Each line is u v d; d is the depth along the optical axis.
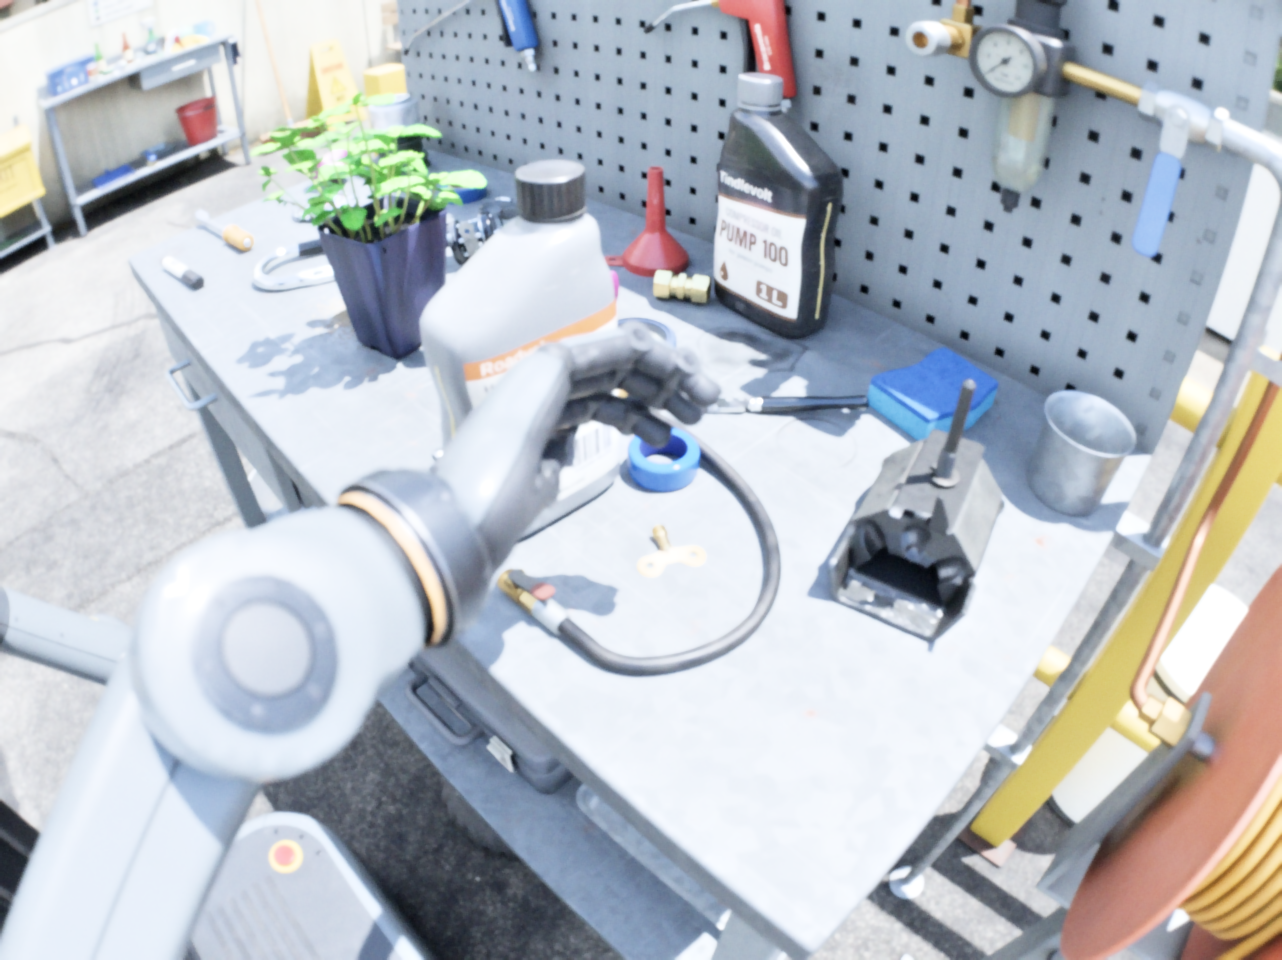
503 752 0.918
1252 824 0.284
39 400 2.257
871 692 0.417
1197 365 2.262
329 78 4.341
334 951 0.815
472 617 0.257
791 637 0.449
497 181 1.032
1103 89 0.402
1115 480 0.543
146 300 2.767
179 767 0.225
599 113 0.867
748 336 0.697
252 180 3.836
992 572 0.479
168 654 0.179
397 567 0.233
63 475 1.930
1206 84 0.374
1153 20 0.390
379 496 0.245
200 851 0.219
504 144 1.031
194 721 0.178
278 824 0.949
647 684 0.428
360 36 4.620
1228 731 0.356
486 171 1.069
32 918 0.170
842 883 0.333
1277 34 0.304
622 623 0.461
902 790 0.369
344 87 4.439
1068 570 0.476
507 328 0.409
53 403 2.233
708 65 0.716
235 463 1.211
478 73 0.988
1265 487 0.554
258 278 0.805
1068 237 0.537
